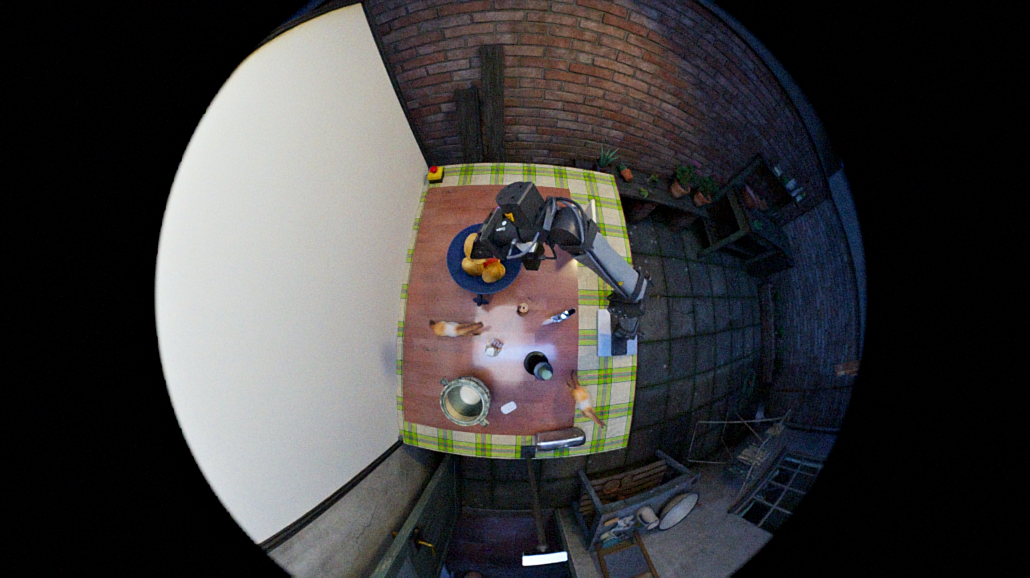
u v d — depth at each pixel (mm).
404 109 544
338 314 440
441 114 916
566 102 840
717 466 916
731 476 630
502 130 982
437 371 751
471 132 1018
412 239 862
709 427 1276
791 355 852
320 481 213
